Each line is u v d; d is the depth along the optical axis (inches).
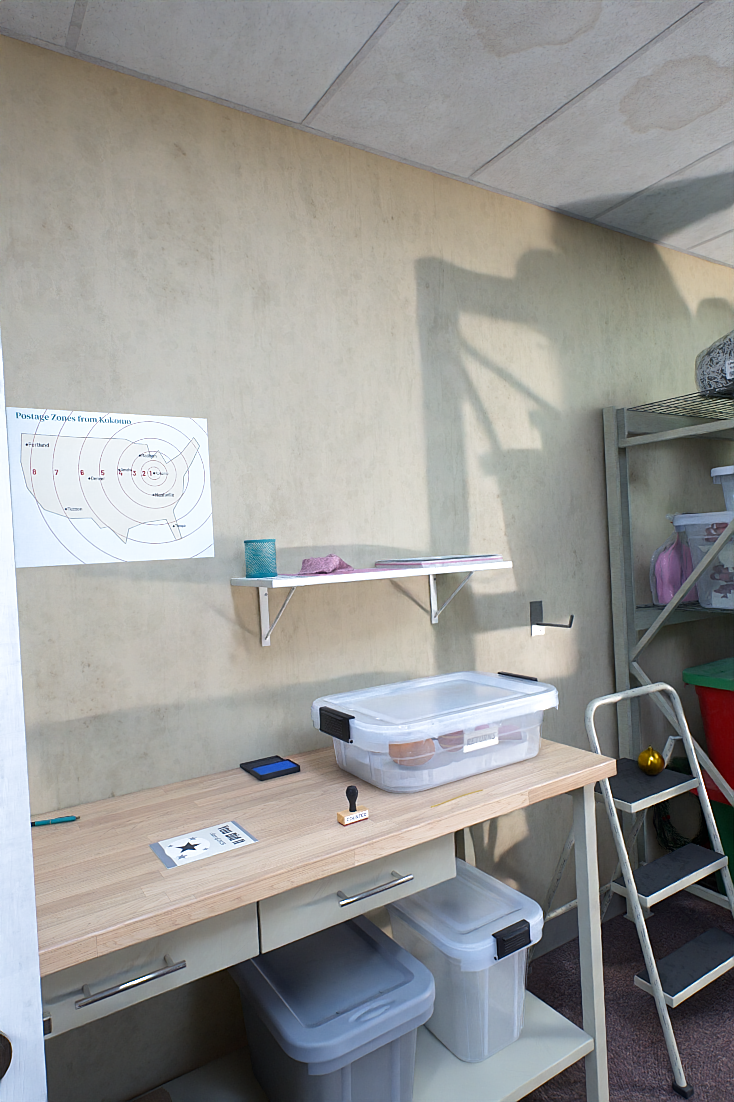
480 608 88.47
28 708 59.74
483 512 89.02
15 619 29.88
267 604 72.01
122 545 64.22
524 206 94.04
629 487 100.22
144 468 65.44
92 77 63.49
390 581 80.85
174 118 67.64
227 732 69.59
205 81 66.93
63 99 62.10
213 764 68.73
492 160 83.45
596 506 101.20
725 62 68.15
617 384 104.31
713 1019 79.03
